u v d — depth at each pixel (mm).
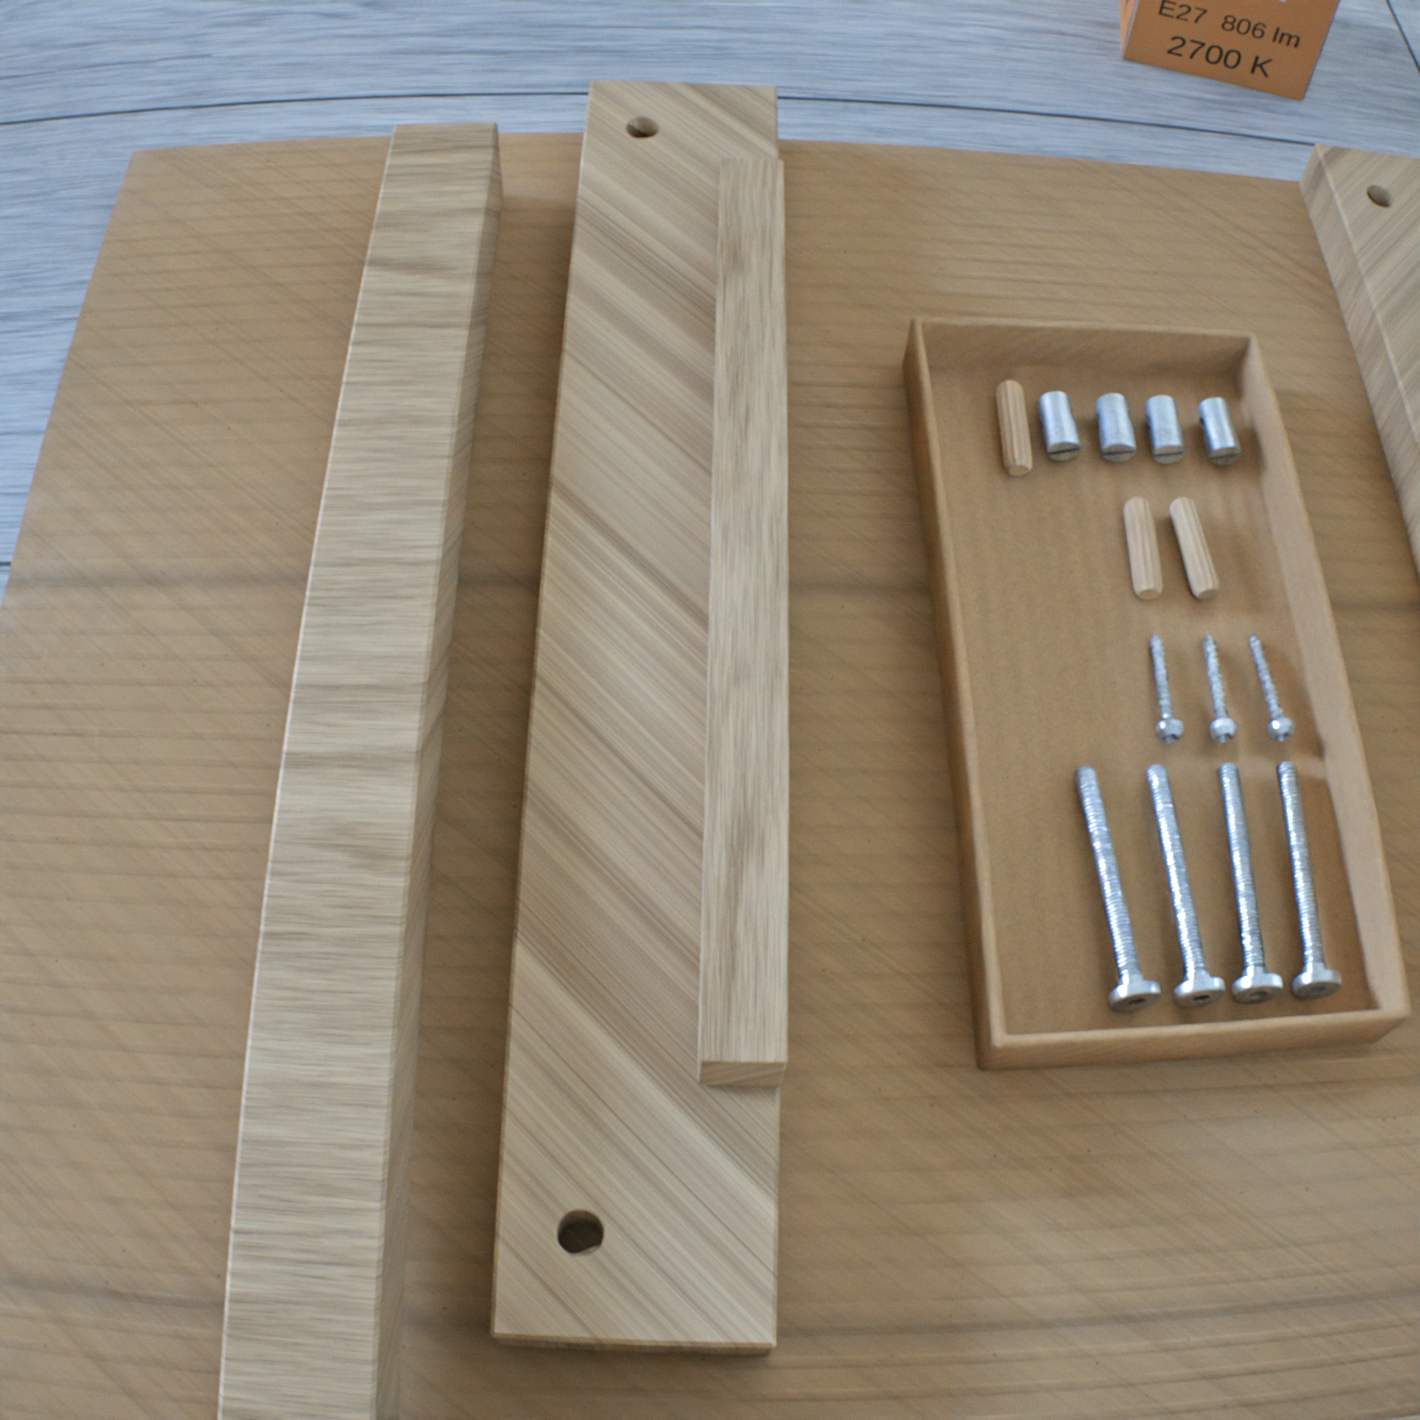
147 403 459
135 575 432
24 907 387
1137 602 432
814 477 451
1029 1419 337
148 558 434
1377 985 375
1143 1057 372
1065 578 434
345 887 348
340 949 340
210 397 460
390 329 427
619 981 361
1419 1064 375
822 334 475
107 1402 331
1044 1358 344
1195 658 424
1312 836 401
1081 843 399
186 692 416
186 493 444
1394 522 451
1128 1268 353
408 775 361
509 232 491
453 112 524
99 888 391
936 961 387
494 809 403
